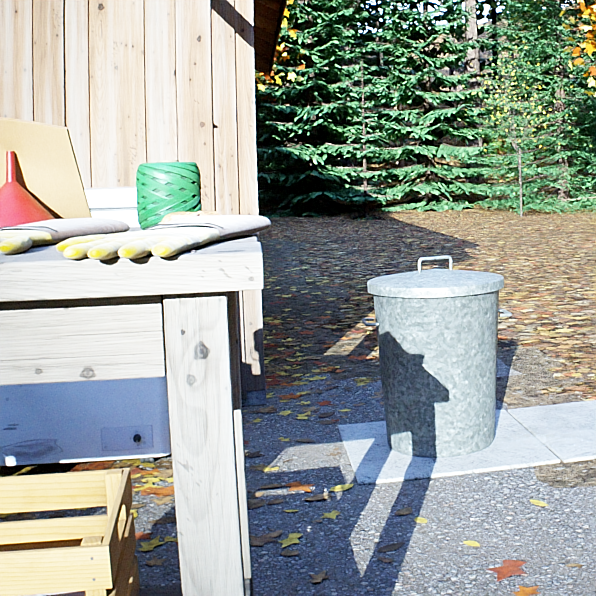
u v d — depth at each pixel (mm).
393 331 2672
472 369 2670
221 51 3312
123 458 2571
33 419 2505
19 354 871
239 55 3344
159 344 907
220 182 3309
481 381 2697
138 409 2583
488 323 2714
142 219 1272
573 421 2996
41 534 1232
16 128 1237
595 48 12878
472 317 2662
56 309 881
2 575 956
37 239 1002
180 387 893
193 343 897
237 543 906
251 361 3349
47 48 3167
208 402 900
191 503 894
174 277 868
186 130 2254
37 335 876
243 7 3349
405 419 2672
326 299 6165
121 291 855
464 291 2627
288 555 1981
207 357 900
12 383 869
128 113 3241
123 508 1178
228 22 3319
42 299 837
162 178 1263
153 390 2595
